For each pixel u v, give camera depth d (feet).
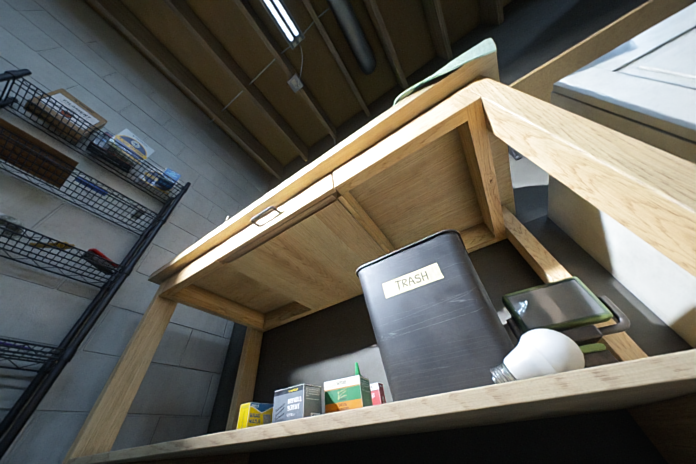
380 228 2.976
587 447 1.719
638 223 0.933
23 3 4.504
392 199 2.638
